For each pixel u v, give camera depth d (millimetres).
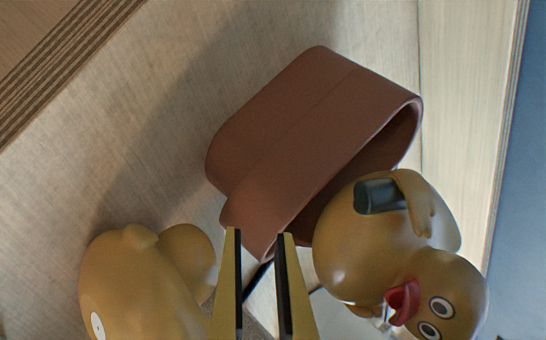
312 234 323
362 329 498
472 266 257
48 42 279
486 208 522
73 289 321
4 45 314
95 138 281
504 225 556
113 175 301
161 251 297
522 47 393
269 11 321
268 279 469
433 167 551
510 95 416
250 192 308
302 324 146
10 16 327
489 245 588
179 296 266
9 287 289
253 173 310
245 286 449
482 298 247
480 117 445
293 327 145
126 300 266
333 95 322
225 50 312
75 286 321
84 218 302
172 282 270
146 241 286
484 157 474
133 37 268
